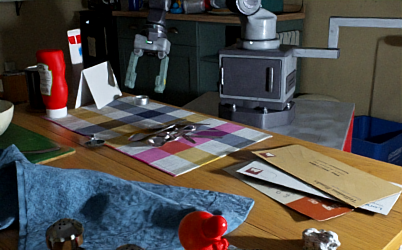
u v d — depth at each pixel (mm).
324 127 1216
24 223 532
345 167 689
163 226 522
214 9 2507
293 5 2644
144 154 764
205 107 1435
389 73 2365
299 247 489
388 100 2402
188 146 799
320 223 537
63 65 949
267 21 1192
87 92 1100
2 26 3295
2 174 604
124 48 3175
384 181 639
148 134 853
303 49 1220
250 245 494
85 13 3441
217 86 2823
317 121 1270
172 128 883
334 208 569
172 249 481
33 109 1043
